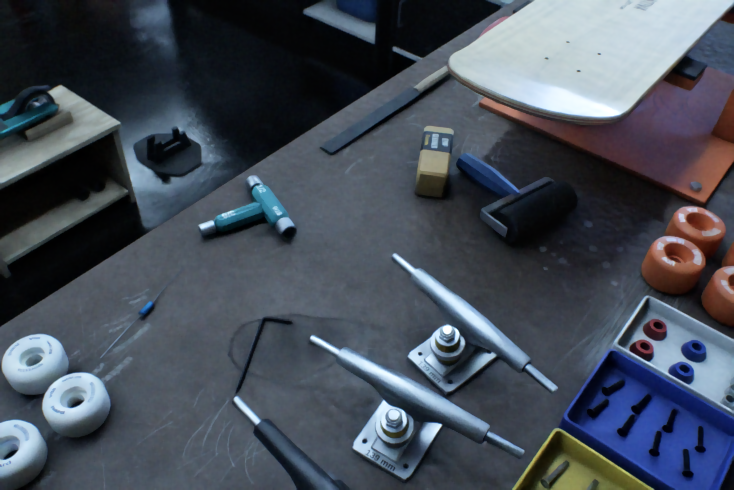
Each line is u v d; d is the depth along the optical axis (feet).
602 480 1.836
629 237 2.556
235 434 1.905
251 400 1.986
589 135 2.982
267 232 2.497
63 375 1.987
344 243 2.471
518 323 2.235
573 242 2.524
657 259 2.308
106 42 9.285
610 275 2.409
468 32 3.683
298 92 8.573
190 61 9.011
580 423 1.960
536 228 2.480
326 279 2.341
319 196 2.654
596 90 2.394
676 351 2.161
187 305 2.233
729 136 2.977
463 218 2.596
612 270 2.428
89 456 1.840
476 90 2.163
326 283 2.328
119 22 9.709
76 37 9.351
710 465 1.880
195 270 2.346
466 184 2.744
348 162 2.816
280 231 2.432
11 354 1.941
